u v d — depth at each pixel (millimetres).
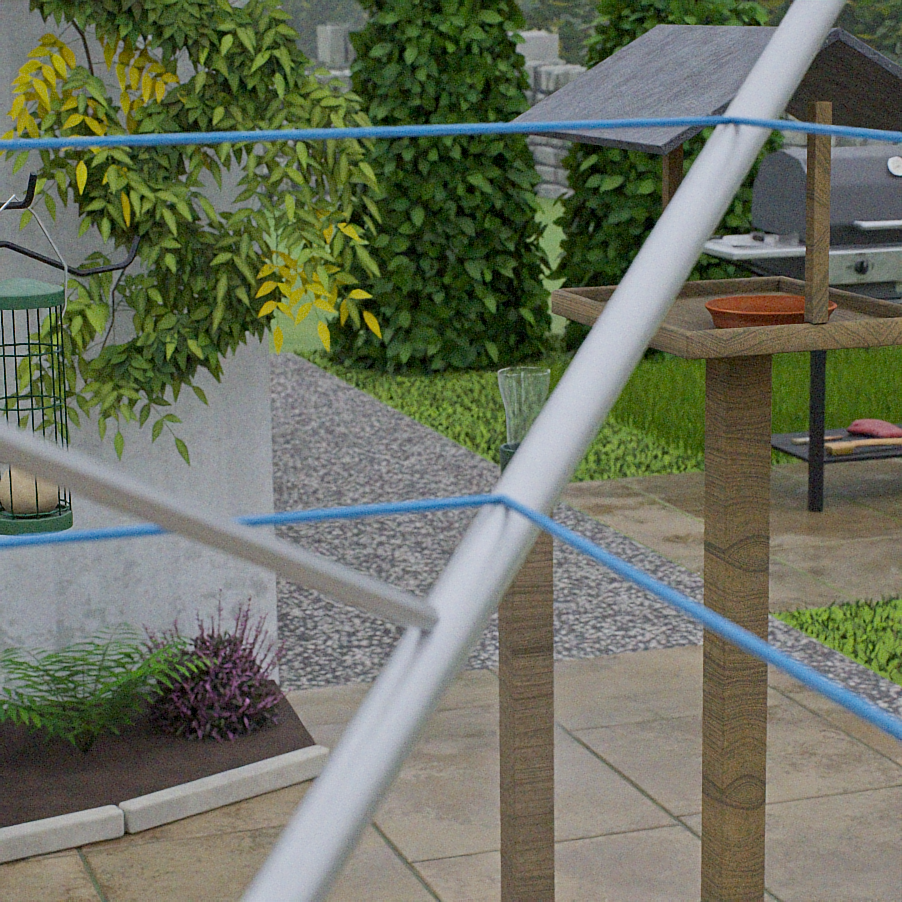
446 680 746
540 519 766
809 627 6122
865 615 6231
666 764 5043
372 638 6076
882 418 8564
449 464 8314
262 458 5491
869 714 557
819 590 6486
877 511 7470
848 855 4496
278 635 6117
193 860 4519
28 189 2116
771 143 10683
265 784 4882
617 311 887
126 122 4987
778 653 606
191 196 5054
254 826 4700
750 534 2686
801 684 5610
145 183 4928
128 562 5429
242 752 5056
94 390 4987
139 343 5016
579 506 7591
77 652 5428
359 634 6116
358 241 5180
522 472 814
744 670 2717
